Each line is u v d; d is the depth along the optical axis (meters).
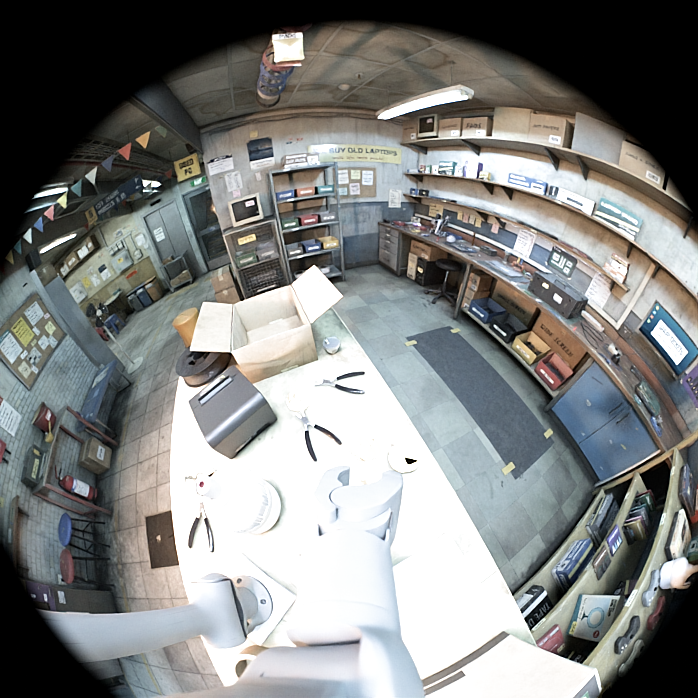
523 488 1.192
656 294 0.494
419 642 0.223
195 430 0.495
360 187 2.136
